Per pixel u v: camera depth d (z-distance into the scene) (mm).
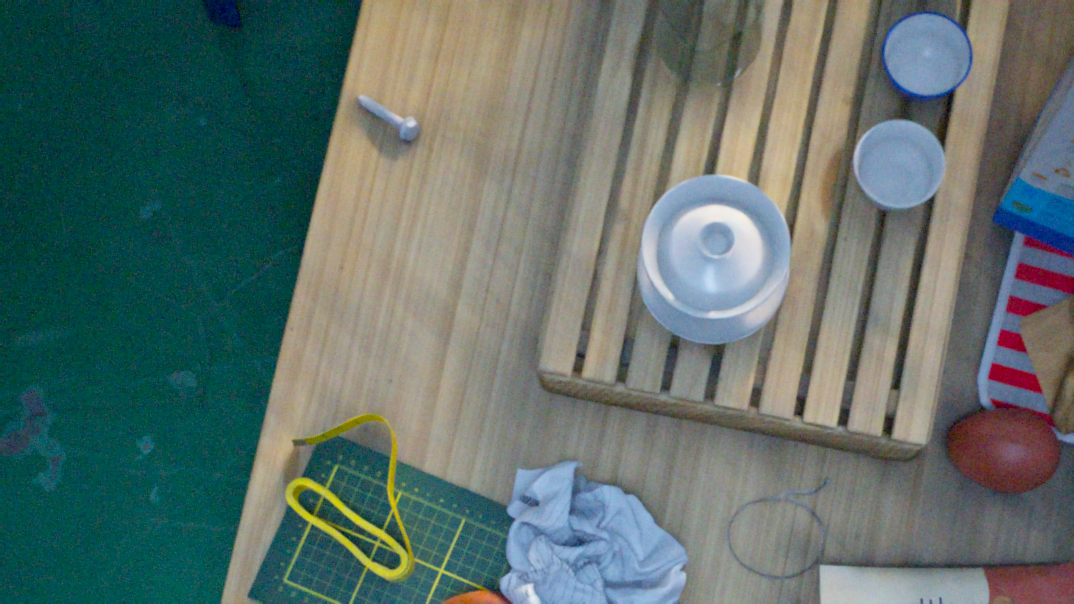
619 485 1101
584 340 1062
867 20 1083
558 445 1104
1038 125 1062
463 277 1120
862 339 1108
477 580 1090
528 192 1128
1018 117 1135
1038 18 1144
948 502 1099
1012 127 1134
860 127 1073
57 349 1833
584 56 1140
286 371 1111
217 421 1822
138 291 1842
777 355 1053
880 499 1100
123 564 1801
